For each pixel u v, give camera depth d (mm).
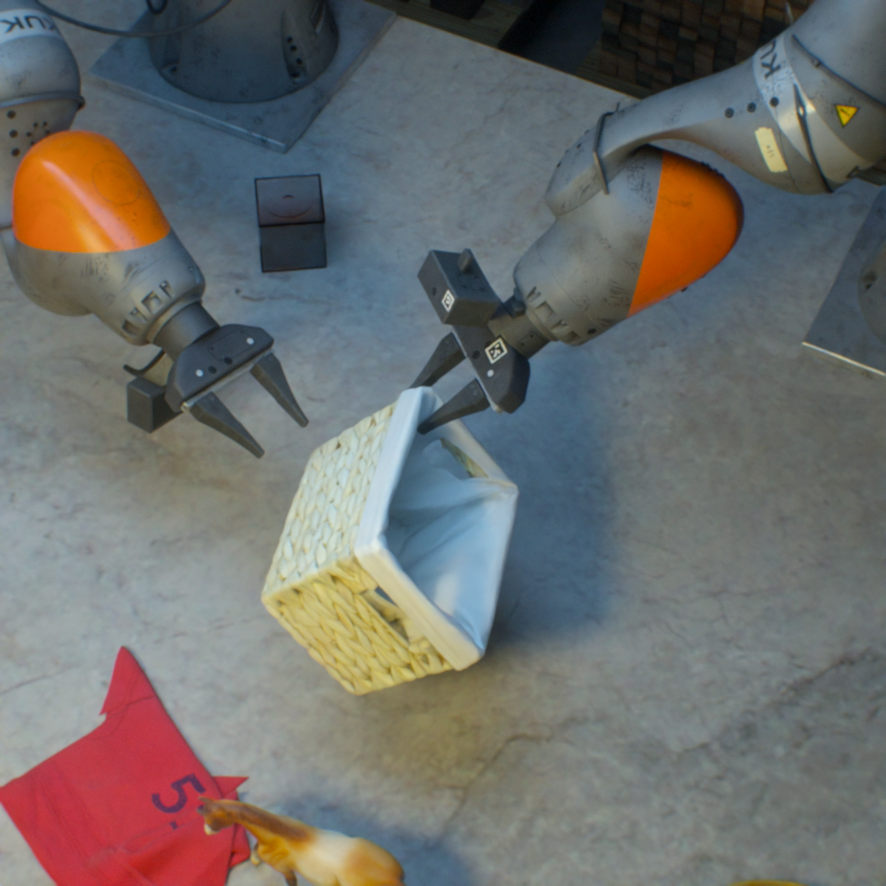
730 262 2214
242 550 1946
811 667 1875
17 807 1751
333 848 1609
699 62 3403
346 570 1611
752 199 2280
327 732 1818
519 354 1719
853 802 1782
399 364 2106
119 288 1726
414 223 2241
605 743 1817
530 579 1933
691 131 1590
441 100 2376
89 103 2360
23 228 1743
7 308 2145
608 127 1637
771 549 1962
